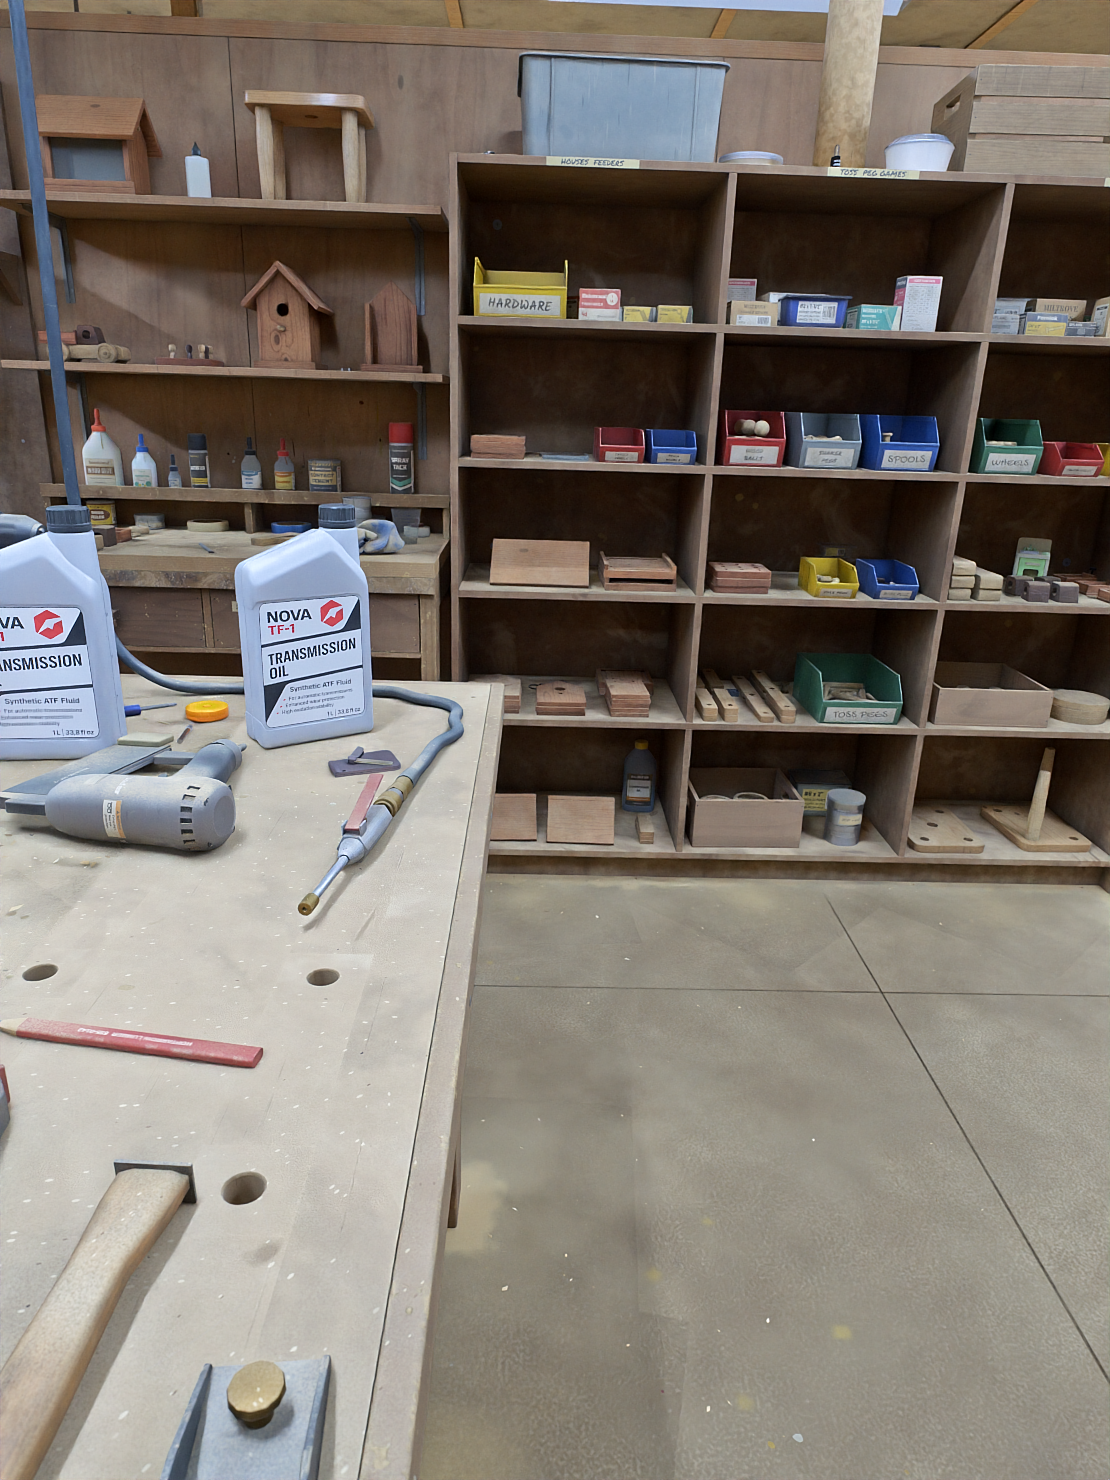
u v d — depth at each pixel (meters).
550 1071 1.922
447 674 2.935
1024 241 2.561
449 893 0.791
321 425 2.694
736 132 2.476
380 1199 0.486
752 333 2.223
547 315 2.229
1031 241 2.561
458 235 2.177
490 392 2.663
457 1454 1.216
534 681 2.867
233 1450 0.363
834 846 2.723
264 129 2.279
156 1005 0.634
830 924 2.509
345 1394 0.390
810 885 2.712
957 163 2.222
